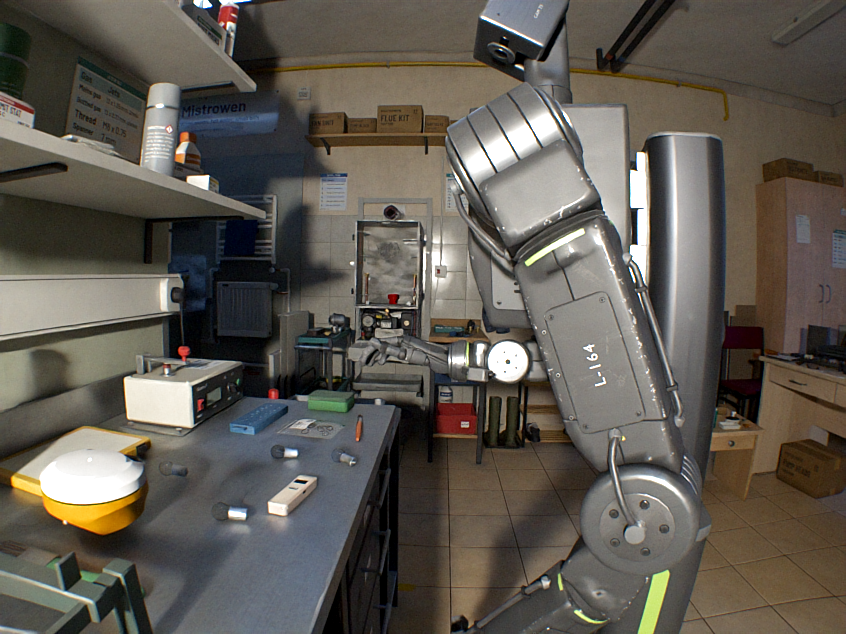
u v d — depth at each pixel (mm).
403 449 3138
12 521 420
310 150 3438
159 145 746
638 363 315
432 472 2752
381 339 727
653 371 314
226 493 602
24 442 607
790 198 2845
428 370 3456
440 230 3405
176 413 838
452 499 2392
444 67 3350
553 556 1817
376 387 3087
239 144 3465
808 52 2396
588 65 3254
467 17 2759
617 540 314
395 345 726
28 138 365
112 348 906
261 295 3346
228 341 3517
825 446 2169
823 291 2822
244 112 3442
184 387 834
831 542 1561
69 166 471
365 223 3118
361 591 799
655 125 3284
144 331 1032
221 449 766
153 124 739
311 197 3458
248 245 3345
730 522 1918
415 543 1947
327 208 3452
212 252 3486
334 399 1034
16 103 370
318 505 591
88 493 397
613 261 322
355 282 3005
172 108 755
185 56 836
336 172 3437
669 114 3271
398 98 3382
